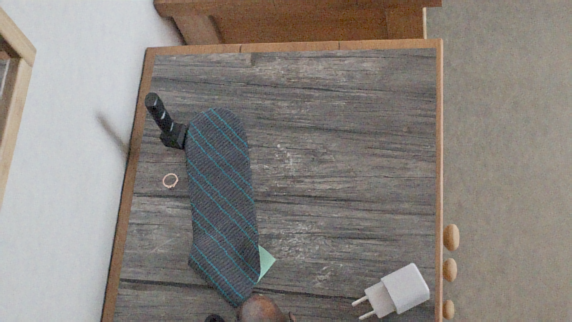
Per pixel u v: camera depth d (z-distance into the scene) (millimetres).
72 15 901
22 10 793
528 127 1880
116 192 1025
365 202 970
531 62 1945
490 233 1797
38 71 825
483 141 1887
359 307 921
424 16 1163
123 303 975
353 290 930
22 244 794
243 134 1029
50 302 851
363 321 914
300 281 946
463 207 1832
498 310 1727
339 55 1058
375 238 950
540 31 1974
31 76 811
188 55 1101
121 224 1019
